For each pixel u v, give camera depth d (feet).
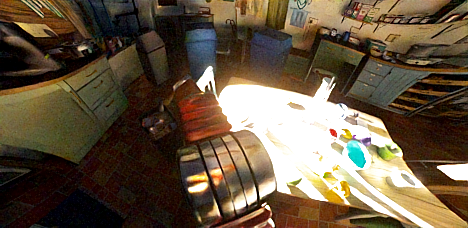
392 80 6.420
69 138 3.951
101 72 4.594
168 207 3.985
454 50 6.264
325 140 2.818
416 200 2.094
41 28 3.803
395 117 7.398
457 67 5.563
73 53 3.885
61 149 3.806
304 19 7.283
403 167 2.512
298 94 3.966
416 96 6.788
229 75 8.833
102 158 4.735
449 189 2.691
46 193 3.761
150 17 10.008
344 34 6.944
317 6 6.744
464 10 5.531
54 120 3.520
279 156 2.679
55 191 3.801
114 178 4.315
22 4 3.610
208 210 0.417
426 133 6.587
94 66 4.248
